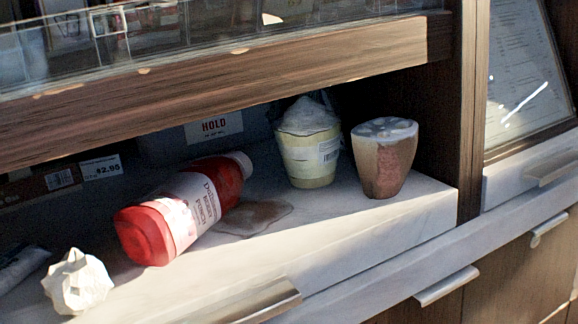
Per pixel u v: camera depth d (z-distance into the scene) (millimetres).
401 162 522
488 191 582
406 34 458
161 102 359
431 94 549
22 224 578
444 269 558
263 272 443
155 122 362
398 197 548
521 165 603
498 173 582
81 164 677
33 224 575
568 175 666
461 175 551
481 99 528
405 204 531
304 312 467
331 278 489
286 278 454
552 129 662
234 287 430
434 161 578
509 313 724
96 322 394
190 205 470
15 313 411
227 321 408
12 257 457
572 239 761
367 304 506
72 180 652
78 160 774
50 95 317
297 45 403
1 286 429
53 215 593
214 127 712
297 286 469
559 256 754
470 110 524
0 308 419
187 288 429
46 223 574
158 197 458
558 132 660
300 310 470
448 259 556
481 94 526
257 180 630
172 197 460
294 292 436
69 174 647
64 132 330
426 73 546
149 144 678
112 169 694
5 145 311
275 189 600
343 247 484
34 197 628
